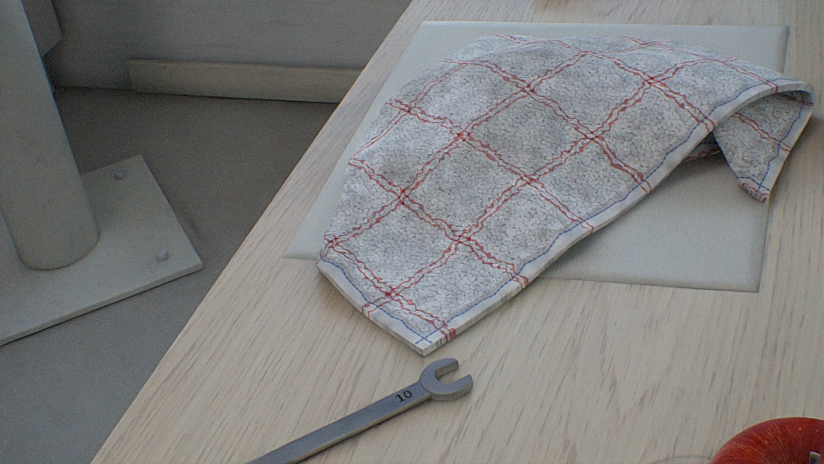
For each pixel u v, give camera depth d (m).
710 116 0.649
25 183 1.866
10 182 1.864
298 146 2.183
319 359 0.580
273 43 2.267
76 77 2.474
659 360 0.548
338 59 2.242
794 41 0.757
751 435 0.415
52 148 1.869
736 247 0.603
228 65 2.316
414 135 0.676
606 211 0.632
